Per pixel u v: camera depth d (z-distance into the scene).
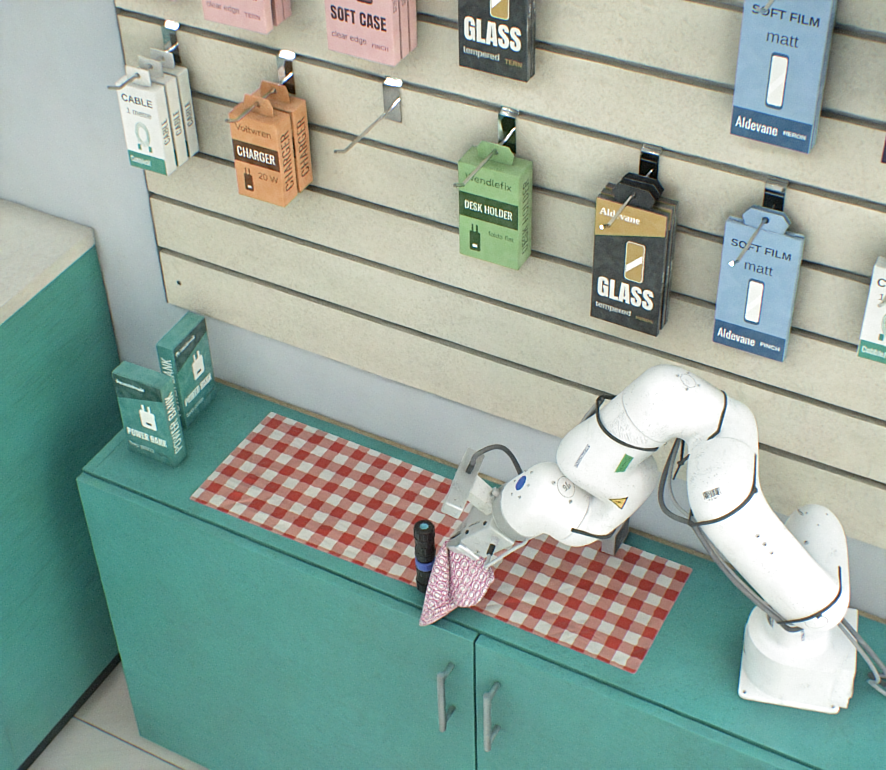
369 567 2.221
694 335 1.969
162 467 2.393
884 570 2.073
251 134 2.023
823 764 1.947
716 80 1.732
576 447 1.836
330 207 2.159
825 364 1.893
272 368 2.470
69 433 2.592
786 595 1.775
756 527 1.720
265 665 2.437
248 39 2.047
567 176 1.918
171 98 2.104
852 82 1.651
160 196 2.341
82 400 2.597
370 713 2.365
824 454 1.979
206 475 2.376
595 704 2.064
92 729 2.915
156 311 2.533
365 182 2.097
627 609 2.146
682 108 1.776
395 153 2.038
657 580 2.184
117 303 2.573
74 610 2.768
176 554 2.370
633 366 2.053
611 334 2.039
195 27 2.100
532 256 2.027
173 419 2.343
